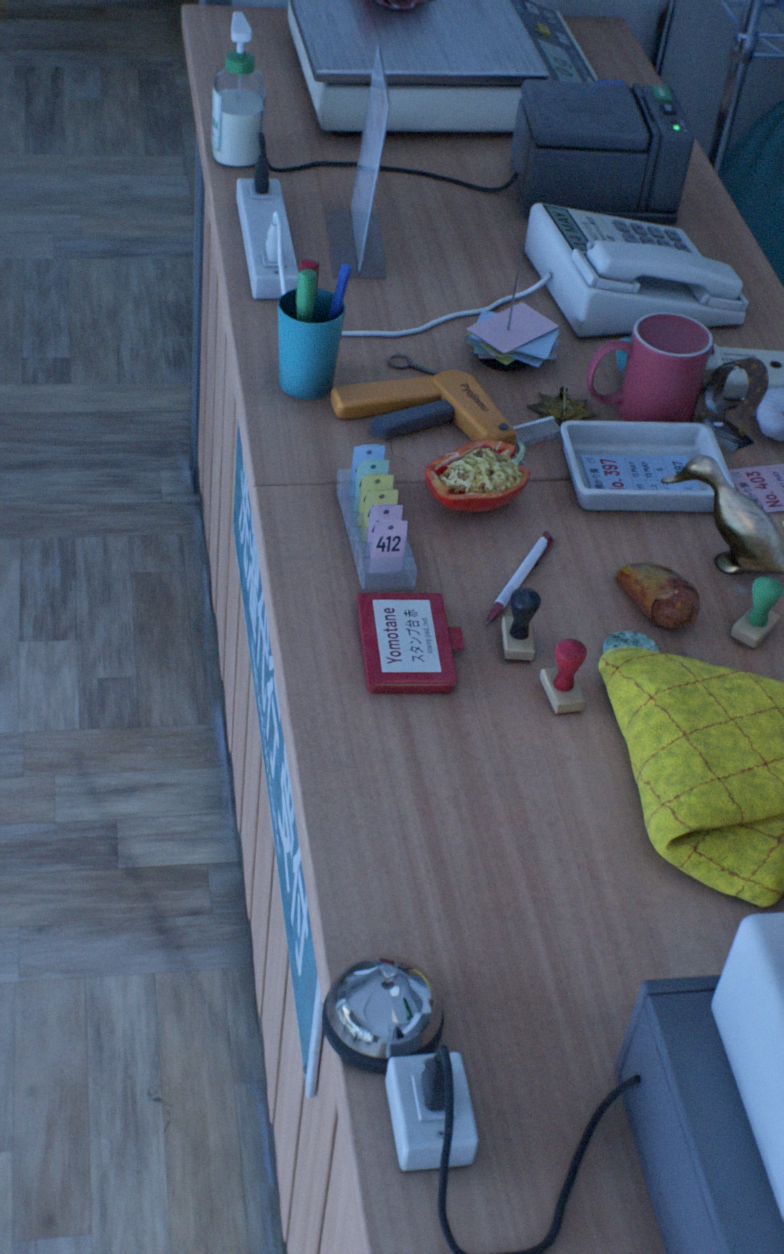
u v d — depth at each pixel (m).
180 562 2.915
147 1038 2.216
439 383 1.748
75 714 2.630
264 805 2.013
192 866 2.432
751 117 2.715
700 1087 1.064
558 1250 1.088
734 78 2.279
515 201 2.100
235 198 2.042
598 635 1.524
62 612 2.796
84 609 2.806
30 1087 2.148
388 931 1.261
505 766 1.395
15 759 2.551
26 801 2.492
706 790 1.333
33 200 3.764
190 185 3.877
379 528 1.513
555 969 1.250
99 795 2.514
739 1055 1.063
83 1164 2.077
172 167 3.932
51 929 2.329
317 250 1.971
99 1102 2.141
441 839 1.331
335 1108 1.478
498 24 2.244
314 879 1.291
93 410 3.212
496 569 1.579
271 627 1.511
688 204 2.136
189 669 2.725
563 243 1.901
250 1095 2.168
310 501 1.628
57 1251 1.993
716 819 1.320
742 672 1.447
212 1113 2.145
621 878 1.319
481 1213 1.101
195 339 2.886
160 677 2.706
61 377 3.281
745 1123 1.048
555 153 2.006
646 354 1.708
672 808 1.324
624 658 1.447
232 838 2.477
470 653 1.491
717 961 1.269
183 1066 2.191
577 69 2.288
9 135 3.973
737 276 1.904
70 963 2.291
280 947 1.871
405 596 1.512
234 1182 2.078
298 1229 1.794
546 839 1.341
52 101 4.118
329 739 1.400
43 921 2.338
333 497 1.635
